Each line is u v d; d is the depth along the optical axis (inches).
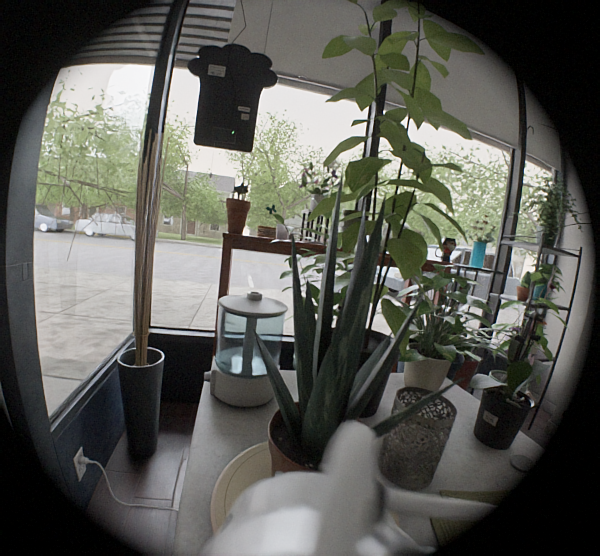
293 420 12.52
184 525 11.87
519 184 71.05
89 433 37.14
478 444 20.23
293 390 26.40
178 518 12.32
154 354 49.05
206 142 53.65
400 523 13.15
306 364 11.04
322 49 56.98
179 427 56.82
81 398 35.00
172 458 48.03
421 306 26.33
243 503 3.90
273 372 12.59
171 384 64.30
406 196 21.77
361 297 10.08
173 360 63.33
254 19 53.31
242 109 53.56
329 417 10.04
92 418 38.30
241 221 47.71
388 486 15.89
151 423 45.84
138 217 40.85
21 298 22.53
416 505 2.50
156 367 44.23
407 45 59.71
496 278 77.25
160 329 63.61
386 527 2.52
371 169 18.58
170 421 58.19
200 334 64.09
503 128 68.09
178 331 64.02
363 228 11.05
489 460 18.22
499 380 42.66
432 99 22.01
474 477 16.54
